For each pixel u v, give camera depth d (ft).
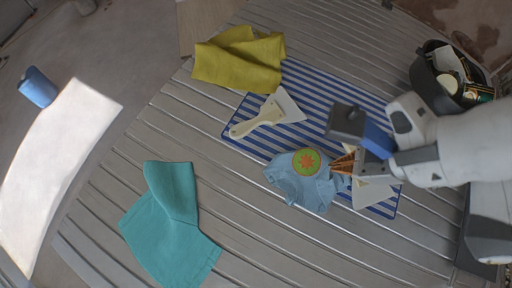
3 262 2.915
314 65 2.131
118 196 1.475
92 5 6.067
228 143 1.716
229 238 1.434
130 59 5.419
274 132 1.772
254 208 1.567
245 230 1.499
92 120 4.607
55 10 6.494
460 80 1.668
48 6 6.700
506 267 3.664
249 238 1.444
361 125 0.718
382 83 2.121
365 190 1.576
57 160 4.132
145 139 1.673
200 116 1.795
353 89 2.030
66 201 3.809
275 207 1.543
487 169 0.474
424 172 0.677
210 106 1.841
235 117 1.800
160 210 1.456
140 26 5.988
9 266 2.910
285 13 2.454
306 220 1.521
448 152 0.587
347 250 1.452
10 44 5.694
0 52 5.494
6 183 3.665
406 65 2.286
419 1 6.897
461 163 0.556
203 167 1.621
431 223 1.562
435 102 1.901
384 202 1.600
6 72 5.080
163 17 6.201
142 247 1.344
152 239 1.373
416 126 0.679
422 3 6.888
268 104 1.799
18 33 5.979
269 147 1.715
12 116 4.429
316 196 1.586
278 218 1.513
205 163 1.635
